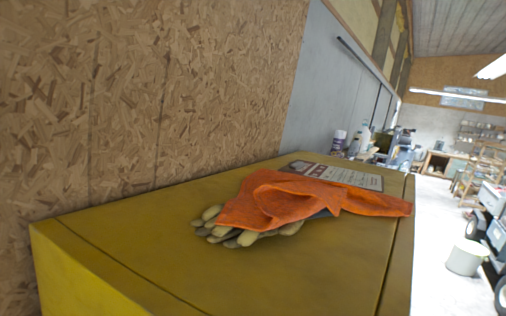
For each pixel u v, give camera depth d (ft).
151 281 0.974
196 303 0.887
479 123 22.883
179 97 1.925
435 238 11.486
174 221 1.490
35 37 1.070
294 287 1.039
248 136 2.897
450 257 9.060
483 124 22.729
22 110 1.118
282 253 1.296
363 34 7.900
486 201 10.931
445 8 13.334
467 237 11.339
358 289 1.055
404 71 22.810
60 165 1.340
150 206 1.636
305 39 3.366
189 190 1.998
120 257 1.087
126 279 0.956
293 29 3.027
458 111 24.377
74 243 1.125
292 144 4.019
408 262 1.315
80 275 1.004
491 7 12.914
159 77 1.722
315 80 4.062
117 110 1.541
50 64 1.158
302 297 0.981
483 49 21.147
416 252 10.092
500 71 10.459
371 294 1.026
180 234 1.359
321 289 1.040
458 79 23.956
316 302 0.957
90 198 1.543
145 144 1.793
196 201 1.813
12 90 1.062
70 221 1.304
